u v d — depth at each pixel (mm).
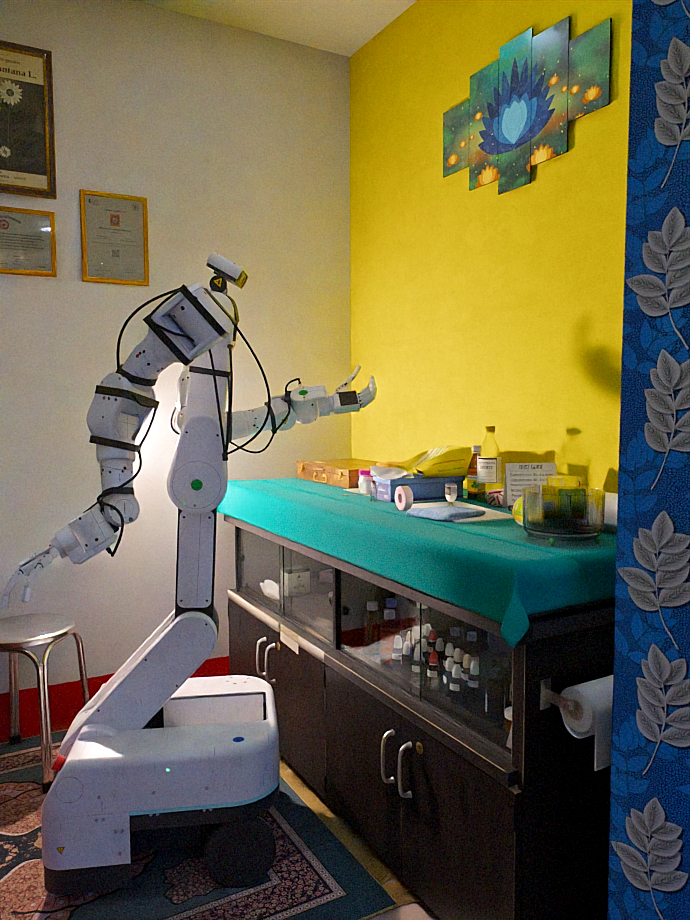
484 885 1536
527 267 2285
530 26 2231
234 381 3014
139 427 1829
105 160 2708
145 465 2854
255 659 2638
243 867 1854
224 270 1908
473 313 2523
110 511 1700
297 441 3176
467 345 2559
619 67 1952
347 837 2073
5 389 2590
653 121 1208
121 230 2740
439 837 1672
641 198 1227
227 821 1823
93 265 2699
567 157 2123
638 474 1256
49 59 2572
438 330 2703
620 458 1274
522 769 1448
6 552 2626
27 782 2377
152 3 2745
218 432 1892
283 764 2490
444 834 1655
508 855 1464
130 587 2856
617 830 1315
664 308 1214
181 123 2838
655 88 1204
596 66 1998
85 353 2716
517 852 1452
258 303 3045
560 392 2186
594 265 2053
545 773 1476
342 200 3209
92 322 2722
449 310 2640
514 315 2345
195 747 1825
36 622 2494
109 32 2686
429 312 2748
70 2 2614
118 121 2722
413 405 2866
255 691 2174
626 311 1253
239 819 1829
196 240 2897
